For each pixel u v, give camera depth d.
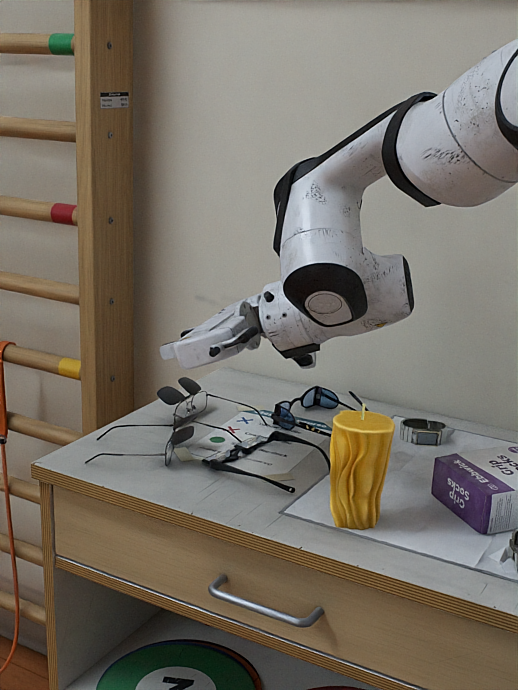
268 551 1.026
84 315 1.561
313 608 1.033
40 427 1.734
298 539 1.022
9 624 2.088
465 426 1.363
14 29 1.653
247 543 1.038
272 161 1.462
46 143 1.682
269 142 1.456
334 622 1.023
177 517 1.081
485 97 0.778
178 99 1.519
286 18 1.389
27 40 1.513
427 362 1.417
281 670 1.362
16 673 1.970
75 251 1.713
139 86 1.551
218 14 1.444
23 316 1.822
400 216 1.379
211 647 1.397
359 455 1.004
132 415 1.354
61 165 1.678
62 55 1.614
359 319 1.066
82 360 1.590
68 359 1.665
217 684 1.309
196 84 1.495
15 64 1.672
